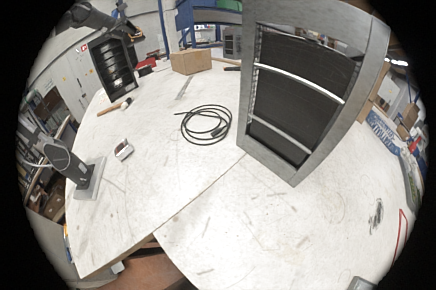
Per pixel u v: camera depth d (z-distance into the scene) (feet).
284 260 0.442
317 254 0.411
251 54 0.429
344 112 0.278
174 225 0.609
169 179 0.808
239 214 0.654
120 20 0.419
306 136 0.503
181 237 0.565
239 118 0.766
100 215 0.565
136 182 0.783
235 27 2.357
